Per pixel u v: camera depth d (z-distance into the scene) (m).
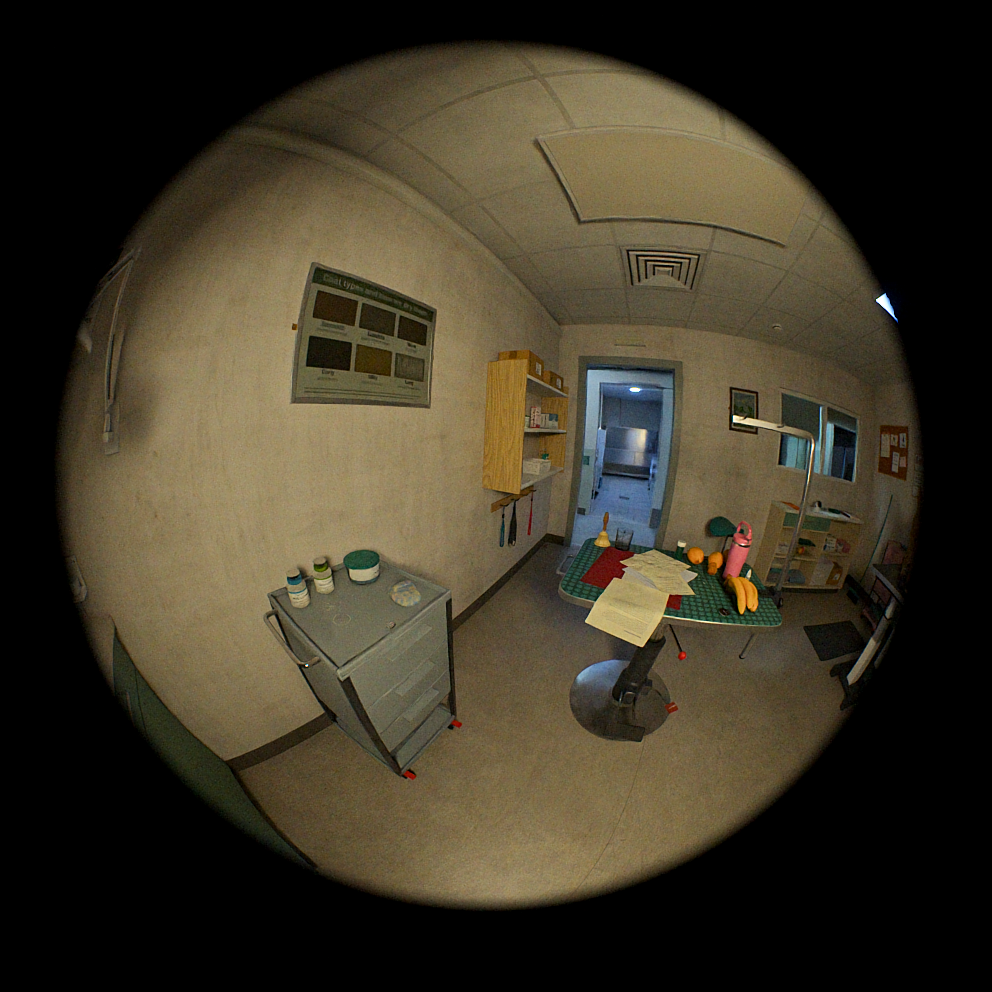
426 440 1.204
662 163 0.355
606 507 4.588
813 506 1.377
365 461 0.933
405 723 0.586
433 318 1.088
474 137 0.439
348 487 0.880
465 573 1.645
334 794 0.367
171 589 0.311
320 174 0.387
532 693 1.107
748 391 1.737
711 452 2.073
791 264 0.435
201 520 0.429
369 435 0.932
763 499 1.781
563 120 0.299
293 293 0.551
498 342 1.622
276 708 0.535
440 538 1.384
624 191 0.618
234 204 0.214
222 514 0.489
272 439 0.615
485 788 0.554
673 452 2.282
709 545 2.154
